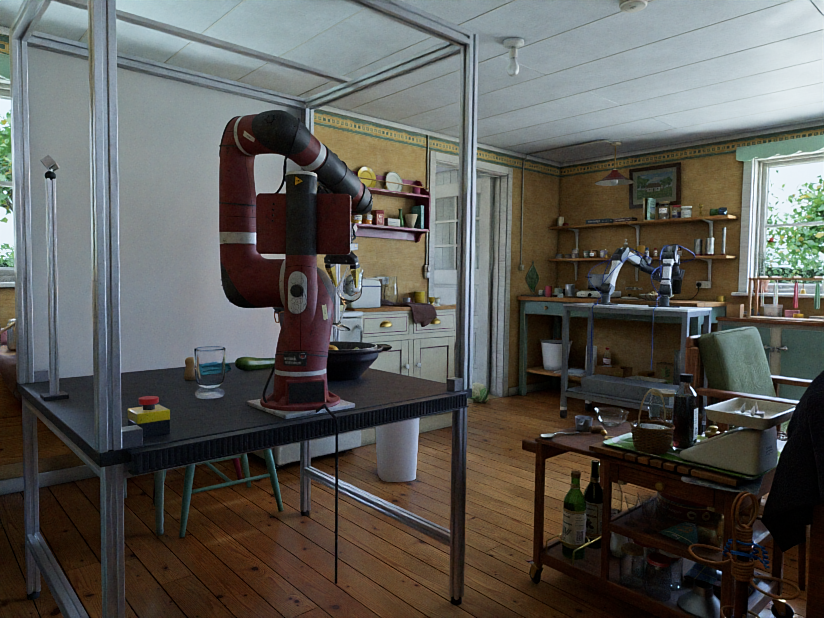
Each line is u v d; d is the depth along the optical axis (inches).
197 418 55.38
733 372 103.38
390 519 99.09
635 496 111.17
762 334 155.10
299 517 99.44
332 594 75.41
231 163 61.01
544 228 215.51
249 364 82.58
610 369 190.11
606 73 124.20
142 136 81.09
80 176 76.20
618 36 105.33
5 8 97.35
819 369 145.66
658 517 72.34
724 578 59.76
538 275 213.78
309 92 139.58
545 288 198.06
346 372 75.86
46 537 90.65
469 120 69.81
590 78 127.40
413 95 140.76
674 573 72.99
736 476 58.76
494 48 111.56
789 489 54.84
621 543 76.68
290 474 121.01
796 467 54.56
